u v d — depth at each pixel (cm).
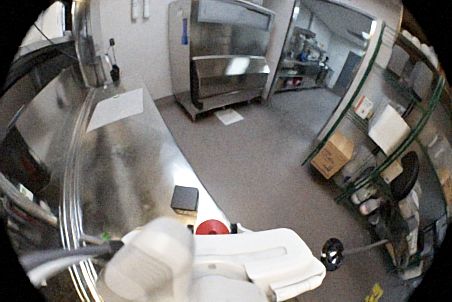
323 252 93.5
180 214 34.0
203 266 7.9
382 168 78.9
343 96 126.1
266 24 124.5
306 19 218.0
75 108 54.0
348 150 102.2
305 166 163.6
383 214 86.8
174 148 48.7
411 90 27.4
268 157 165.9
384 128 60.6
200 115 204.8
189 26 90.8
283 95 300.6
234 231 17.6
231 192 131.5
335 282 69.5
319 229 110.7
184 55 122.8
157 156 45.5
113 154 43.2
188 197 31.5
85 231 23.5
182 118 195.9
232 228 17.6
